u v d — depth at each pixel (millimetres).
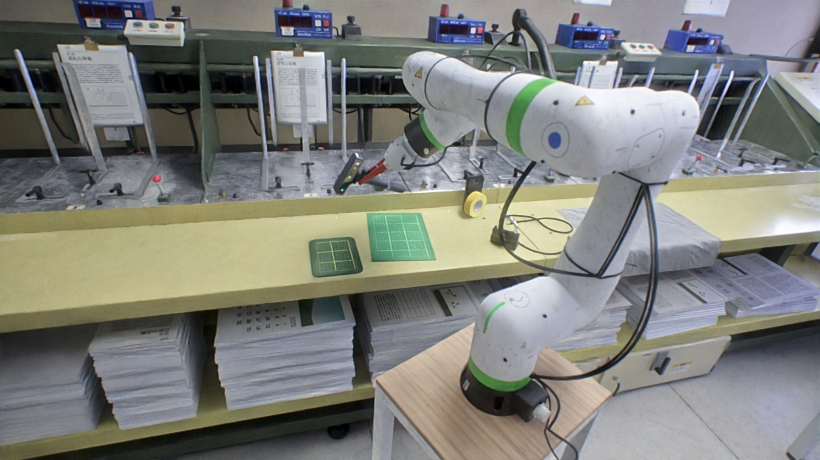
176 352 1133
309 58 1556
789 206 1701
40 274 1034
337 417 1509
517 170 1558
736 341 1969
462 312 1357
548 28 2839
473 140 1662
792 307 1880
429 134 1030
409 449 1547
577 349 1602
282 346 1215
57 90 1597
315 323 1228
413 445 1562
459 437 853
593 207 811
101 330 1112
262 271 1106
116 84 1441
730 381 1931
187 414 1250
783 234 1496
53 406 1124
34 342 1175
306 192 1371
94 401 1210
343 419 1524
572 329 873
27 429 1143
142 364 1119
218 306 1046
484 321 831
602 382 1733
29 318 936
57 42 1380
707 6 2043
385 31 2589
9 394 1074
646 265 1373
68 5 2146
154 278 1052
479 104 734
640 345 1684
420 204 1457
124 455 1337
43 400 1094
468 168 1639
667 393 1848
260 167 1510
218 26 2356
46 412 1125
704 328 1755
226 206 1284
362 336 1484
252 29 2405
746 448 1649
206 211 1276
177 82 1646
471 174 1475
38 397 1094
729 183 1798
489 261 1220
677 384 1894
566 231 1387
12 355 1133
